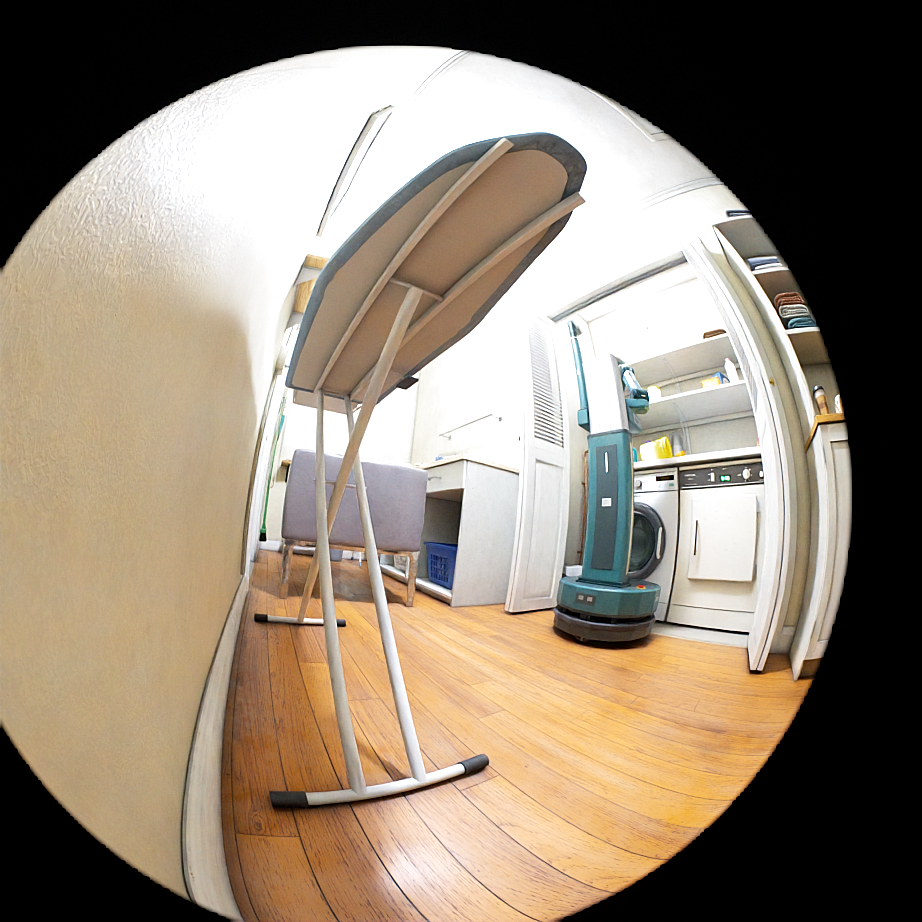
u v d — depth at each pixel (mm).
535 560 1530
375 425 3516
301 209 336
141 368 121
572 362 2036
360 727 468
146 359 124
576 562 1893
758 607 392
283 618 1010
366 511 664
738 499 678
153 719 129
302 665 711
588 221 1072
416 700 603
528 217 252
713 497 832
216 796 171
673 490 1104
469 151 156
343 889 76
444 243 351
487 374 2434
